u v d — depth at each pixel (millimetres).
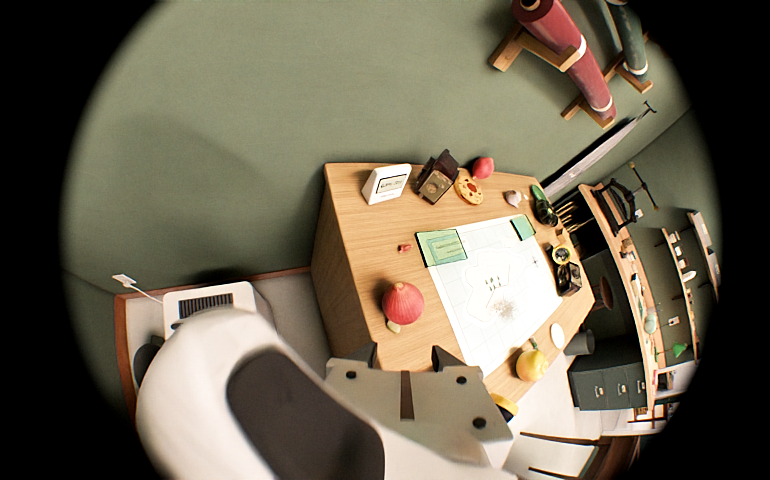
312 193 592
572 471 1018
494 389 378
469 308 447
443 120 486
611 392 1072
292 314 1060
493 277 516
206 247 615
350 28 236
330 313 770
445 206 563
